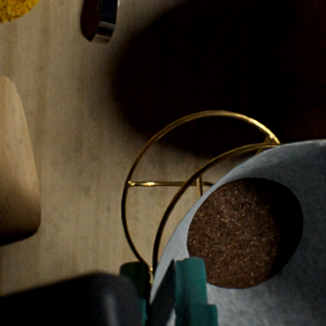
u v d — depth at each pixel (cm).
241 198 29.4
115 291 8.6
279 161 27.0
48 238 39.7
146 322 23.9
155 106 42.1
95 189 40.8
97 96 40.5
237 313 29.5
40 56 38.9
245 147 27.1
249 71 44.9
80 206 40.5
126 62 41.1
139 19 41.3
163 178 42.7
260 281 30.7
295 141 46.9
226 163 44.6
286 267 31.0
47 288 8.5
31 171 36.3
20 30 38.3
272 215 30.0
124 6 40.8
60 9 39.2
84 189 40.5
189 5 42.7
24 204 36.0
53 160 39.6
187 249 29.4
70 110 39.8
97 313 8.3
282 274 30.9
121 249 41.8
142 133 41.9
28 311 8.4
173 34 42.4
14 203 35.7
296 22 42.6
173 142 42.8
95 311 8.3
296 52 41.8
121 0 40.7
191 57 43.0
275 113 45.3
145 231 42.4
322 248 30.4
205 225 29.1
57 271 40.1
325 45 38.6
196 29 43.0
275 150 24.6
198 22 43.1
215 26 43.6
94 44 40.2
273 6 45.4
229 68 44.3
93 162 40.6
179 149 43.1
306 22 41.4
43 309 8.4
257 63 45.2
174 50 42.5
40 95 39.0
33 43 38.6
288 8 44.7
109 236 41.4
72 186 40.2
